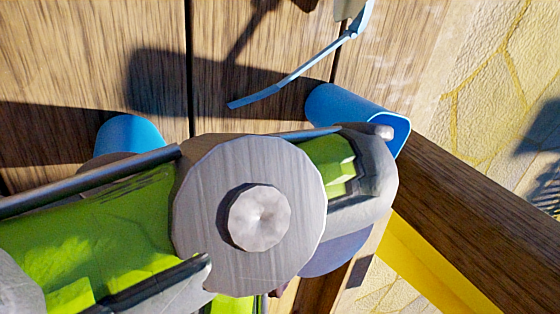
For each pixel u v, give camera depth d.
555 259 0.391
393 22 0.338
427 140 0.640
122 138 0.216
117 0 0.217
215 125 0.307
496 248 0.441
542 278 0.395
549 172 3.376
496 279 0.448
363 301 2.903
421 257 1.095
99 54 0.230
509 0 1.565
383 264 2.644
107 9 0.217
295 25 0.288
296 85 0.325
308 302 0.596
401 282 3.098
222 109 0.301
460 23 0.613
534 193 3.542
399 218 1.221
